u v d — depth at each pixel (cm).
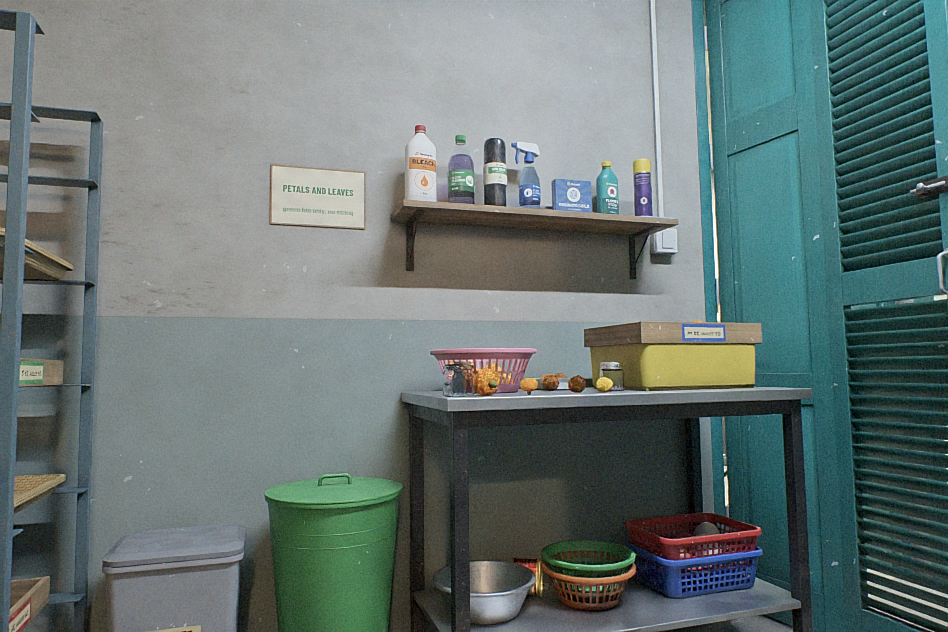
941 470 159.1
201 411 174.3
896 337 172.2
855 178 184.9
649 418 160.5
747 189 219.9
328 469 183.4
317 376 184.6
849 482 184.2
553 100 216.5
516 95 212.3
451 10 207.5
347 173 192.0
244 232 181.9
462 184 189.1
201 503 172.4
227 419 176.2
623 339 177.9
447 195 201.8
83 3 173.7
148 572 139.9
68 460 163.6
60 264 148.6
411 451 186.3
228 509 174.4
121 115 174.4
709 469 223.4
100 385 167.2
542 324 208.0
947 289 158.0
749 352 182.6
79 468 157.1
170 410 171.9
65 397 164.5
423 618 182.7
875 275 177.1
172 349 173.3
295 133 188.7
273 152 186.2
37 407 162.4
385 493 154.3
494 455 199.3
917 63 167.0
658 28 232.5
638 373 173.0
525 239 209.0
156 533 157.7
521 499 200.9
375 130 196.3
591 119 220.5
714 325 178.4
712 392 164.4
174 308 174.6
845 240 187.6
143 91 176.6
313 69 191.9
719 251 230.1
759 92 216.3
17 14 115.4
